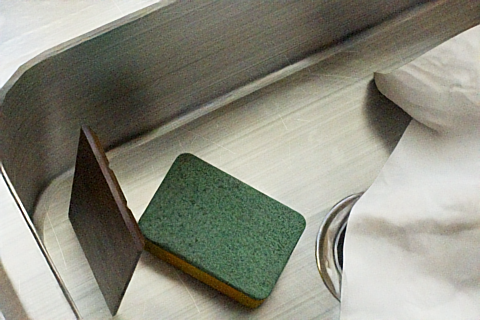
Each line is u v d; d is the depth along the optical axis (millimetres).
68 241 734
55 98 643
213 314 730
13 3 597
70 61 611
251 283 707
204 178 726
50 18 597
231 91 780
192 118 774
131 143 761
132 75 670
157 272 735
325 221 759
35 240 556
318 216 762
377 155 782
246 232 718
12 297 546
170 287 733
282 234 720
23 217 559
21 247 554
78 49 603
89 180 615
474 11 831
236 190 726
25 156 671
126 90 686
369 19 798
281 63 784
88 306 722
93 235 671
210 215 719
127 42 627
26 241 555
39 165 705
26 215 562
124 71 659
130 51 639
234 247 713
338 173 774
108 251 643
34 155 685
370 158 781
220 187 726
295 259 750
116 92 680
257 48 736
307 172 771
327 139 781
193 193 722
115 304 690
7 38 590
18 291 546
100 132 724
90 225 668
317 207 764
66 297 549
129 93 692
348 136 784
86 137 577
